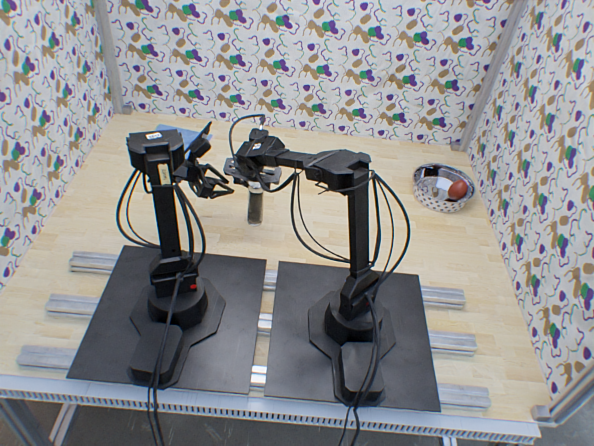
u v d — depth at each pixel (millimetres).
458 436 1075
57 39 1318
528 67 1401
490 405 1093
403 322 1179
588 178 1064
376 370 939
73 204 1424
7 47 1100
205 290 1118
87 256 1240
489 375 1149
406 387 1054
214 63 1663
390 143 1827
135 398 1027
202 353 1064
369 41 1585
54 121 1348
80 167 1544
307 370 1060
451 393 1069
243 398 1050
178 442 1752
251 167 1189
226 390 1008
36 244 1300
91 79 1558
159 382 990
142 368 967
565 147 1167
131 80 1722
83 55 1484
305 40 1593
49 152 1338
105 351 1045
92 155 1597
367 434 1842
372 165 1714
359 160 914
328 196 1566
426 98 1717
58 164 1397
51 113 1327
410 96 1715
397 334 1152
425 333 1162
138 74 1705
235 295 1187
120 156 1608
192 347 1072
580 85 1132
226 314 1144
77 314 1138
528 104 1378
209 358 1057
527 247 1299
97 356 1034
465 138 1790
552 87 1256
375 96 1721
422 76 1661
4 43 1087
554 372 1116
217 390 1006
